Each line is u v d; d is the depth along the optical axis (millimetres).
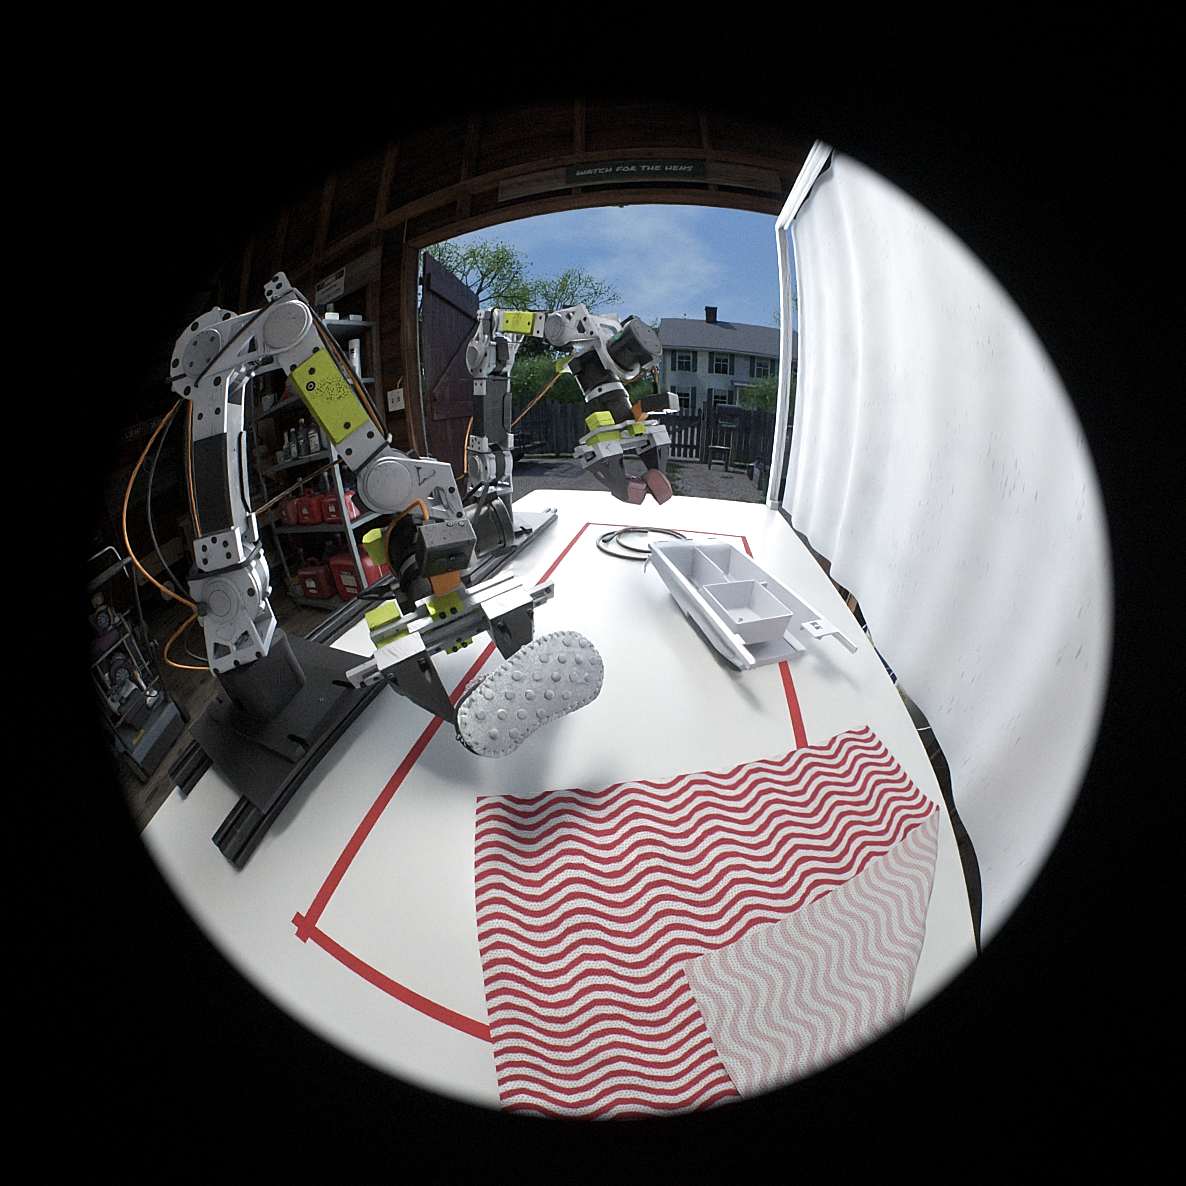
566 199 947
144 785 606
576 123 628
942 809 217
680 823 262
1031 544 165
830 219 373
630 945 177
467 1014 121
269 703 271
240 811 190
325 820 237
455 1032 106
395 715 361
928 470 323
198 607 194
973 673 249
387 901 188
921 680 340
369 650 462
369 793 272
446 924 182
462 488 2370
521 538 730
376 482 273
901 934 126
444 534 258
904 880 169
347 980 117
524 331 478
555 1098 68
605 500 1134
